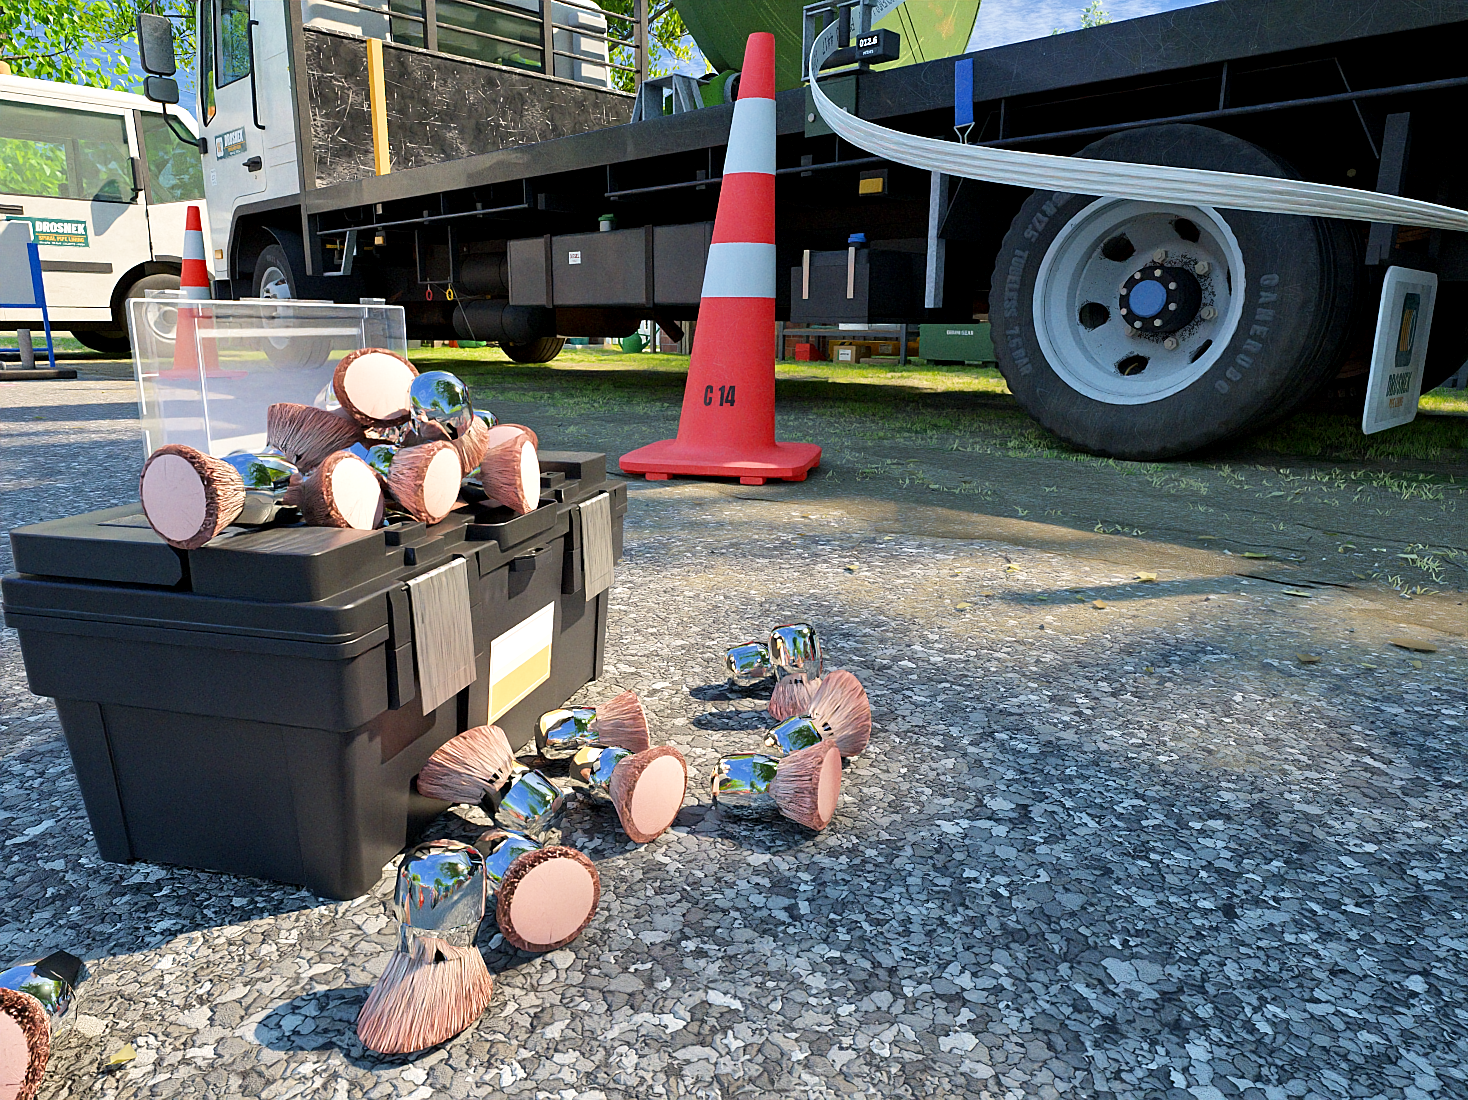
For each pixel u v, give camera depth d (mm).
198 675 542
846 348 7997
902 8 4425
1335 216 1831
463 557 625
